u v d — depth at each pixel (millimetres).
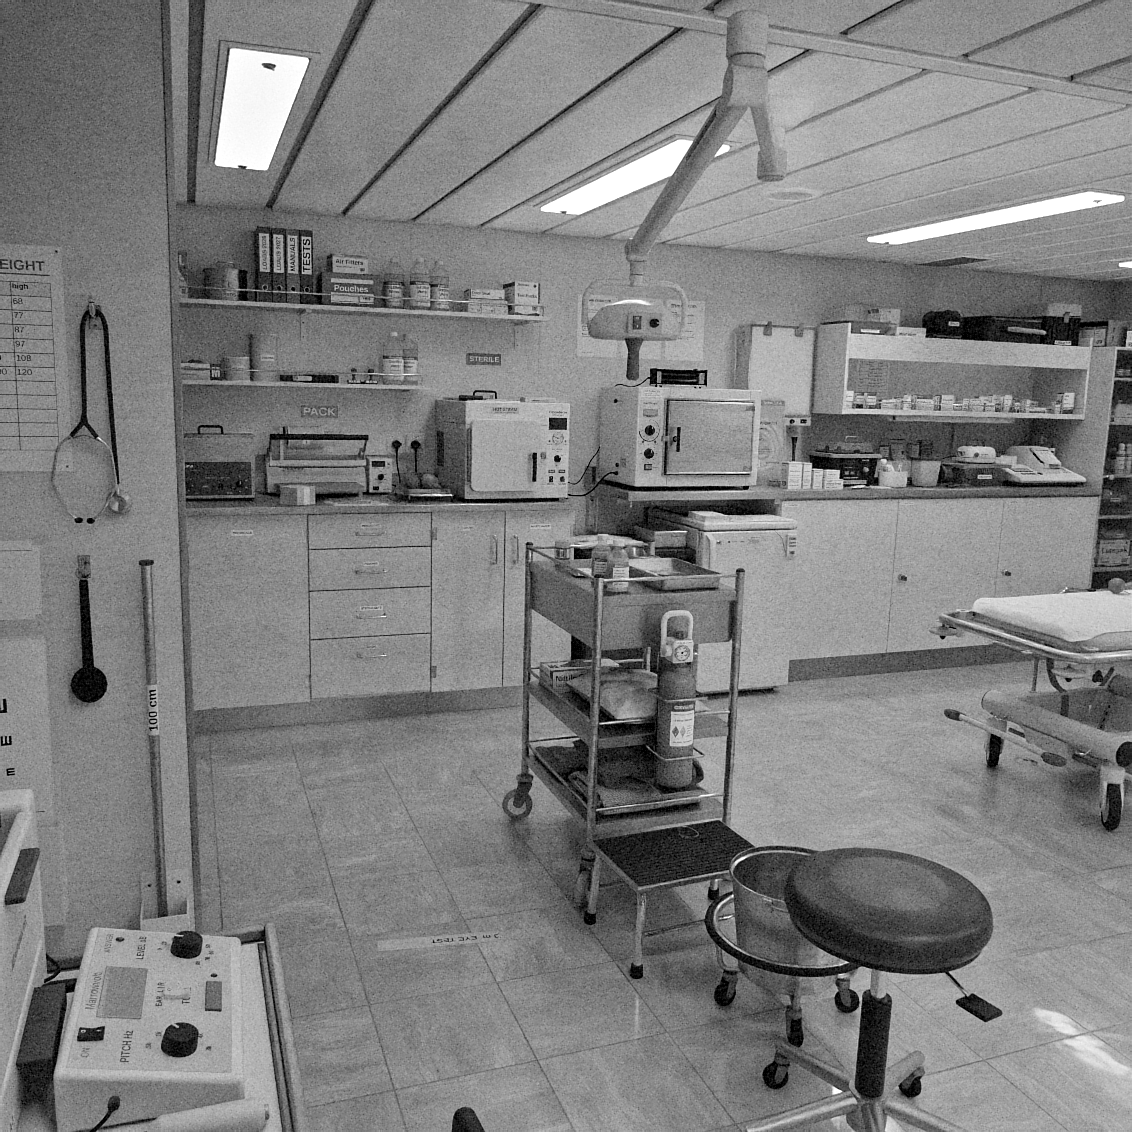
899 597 5163
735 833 2717
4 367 1803
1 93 1734
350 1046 2159
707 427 4634
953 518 5197
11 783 1884
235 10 1998
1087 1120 1982
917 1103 2024
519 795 3313
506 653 4418
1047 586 5495
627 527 5157
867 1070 1819
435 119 2812
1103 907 2839
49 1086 932
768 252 5171
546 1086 2050
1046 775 3850
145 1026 946
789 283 5241
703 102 2554
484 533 4293
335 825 3255
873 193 3615
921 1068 2016
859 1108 1827
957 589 5284
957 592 5287
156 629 1970
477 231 4648
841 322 5062
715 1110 1992
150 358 1886
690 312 5075
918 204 3791
